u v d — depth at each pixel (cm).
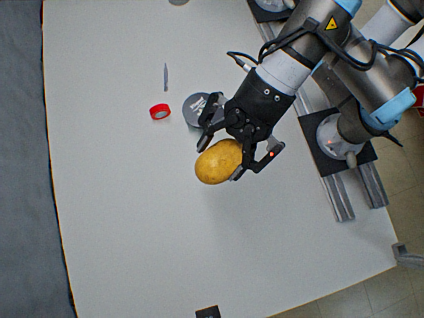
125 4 85.1
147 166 70.1
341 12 25.4
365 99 32.7
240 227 66.1
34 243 54.0
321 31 26.0
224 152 41.2
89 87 76.5
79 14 84.2
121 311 60.4
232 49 80.1
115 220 66.3
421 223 139.8
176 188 68.6
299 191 68.6
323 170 65.4
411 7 35.9
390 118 30.9
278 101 31.2
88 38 81.3
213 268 63.4
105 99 75.4
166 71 75.6
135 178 69.3
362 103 33.8
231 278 62.8
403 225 139.6
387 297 129.2
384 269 63.1
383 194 64.4
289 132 73.0
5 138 53.4
